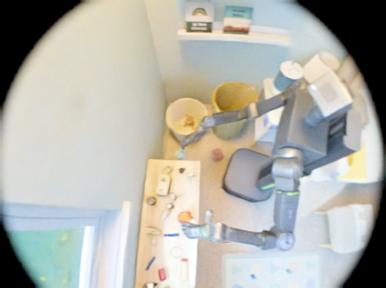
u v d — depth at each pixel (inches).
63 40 14.75
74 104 18.11
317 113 22.52
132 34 31.69
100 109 23.60
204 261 61.60
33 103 12.69
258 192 58.20
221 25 40.28
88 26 18.22
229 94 63.94
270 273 59.12
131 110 35.06
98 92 22.68
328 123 25.20
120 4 24.80
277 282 58.07
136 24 32.96
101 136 24.41
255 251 61.85
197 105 68.38
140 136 41.58
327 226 62.88
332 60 41.52
